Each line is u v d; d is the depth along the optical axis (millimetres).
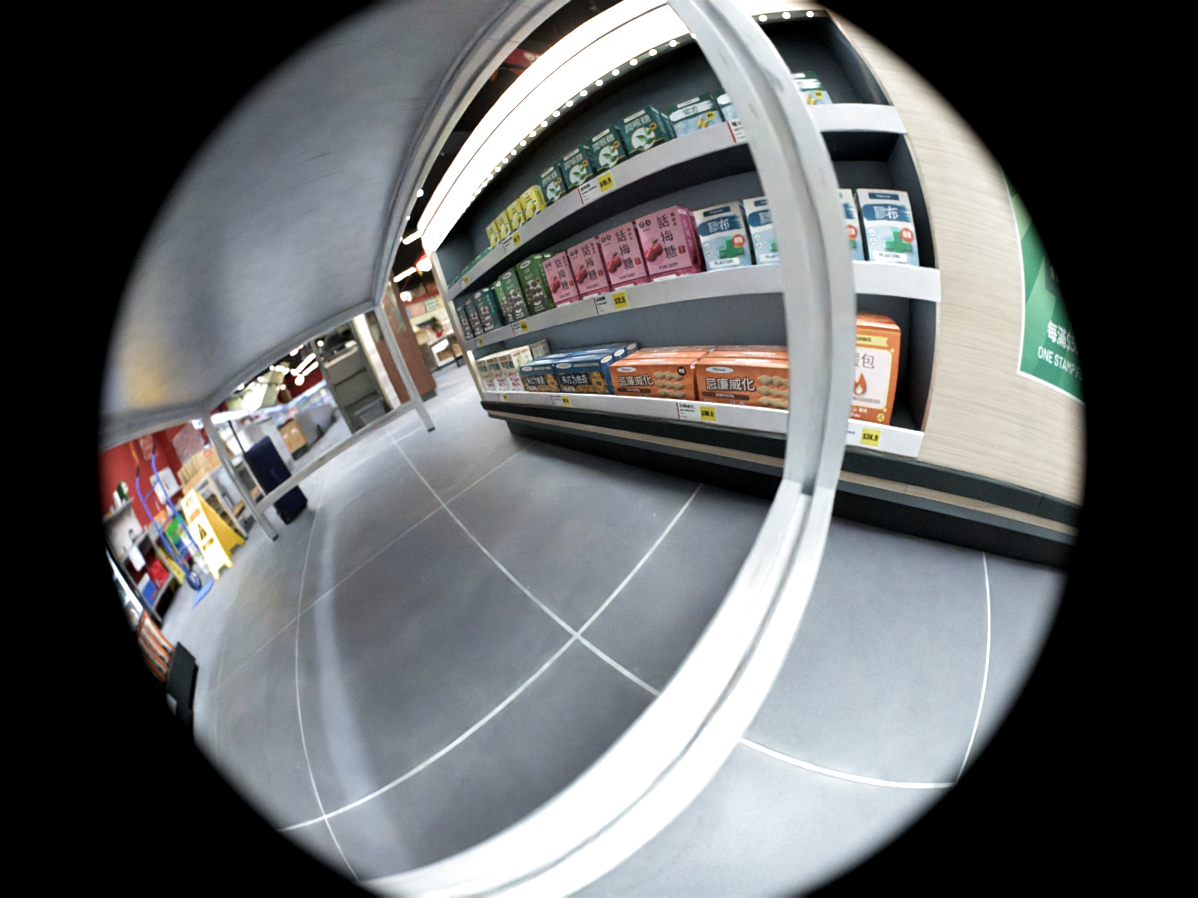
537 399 749
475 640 388
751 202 226
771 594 152
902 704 107
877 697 138
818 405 179
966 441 147
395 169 349
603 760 89
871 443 256
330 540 789
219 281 205
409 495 921
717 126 175
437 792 159
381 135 223
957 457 162
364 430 1304
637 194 367
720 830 92
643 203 423
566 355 687
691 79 199
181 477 621
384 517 830
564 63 181
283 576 639
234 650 292
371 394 2668
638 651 324
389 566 598
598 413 597
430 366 7568
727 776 150
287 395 9040
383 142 245
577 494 671
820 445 192
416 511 807
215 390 582
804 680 210
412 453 1340
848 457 282
